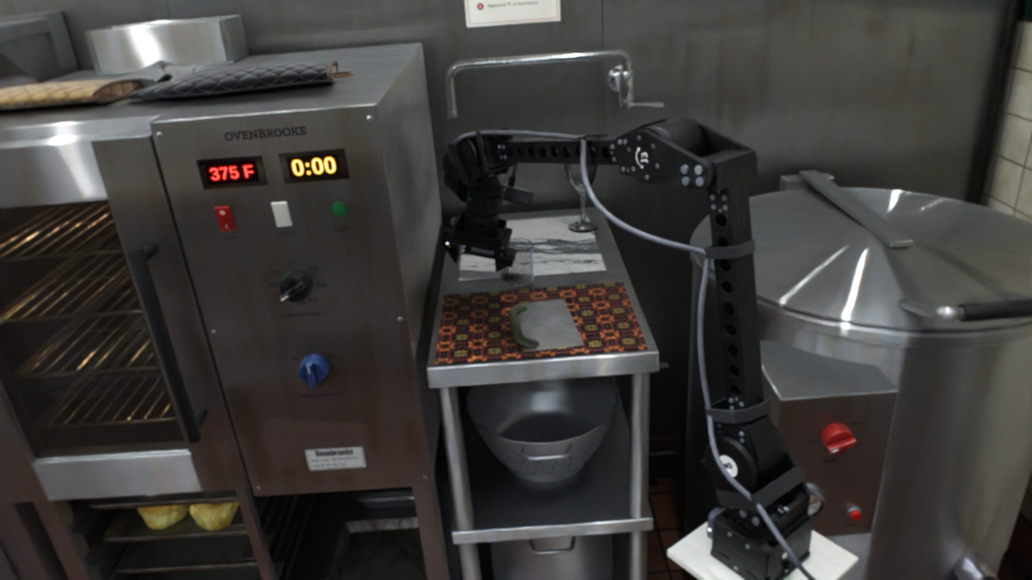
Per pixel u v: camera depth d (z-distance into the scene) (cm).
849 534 126.8
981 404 121.5
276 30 167.3
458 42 169.7
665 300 200.1
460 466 130.8
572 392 161.9
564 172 183.8
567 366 119.6
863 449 118.7
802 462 119.5
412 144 136.9
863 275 129.7
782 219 156.3
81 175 105.2
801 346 126.4
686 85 175.3
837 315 120.9
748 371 87.5
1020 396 123.1
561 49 171.0
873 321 118.3
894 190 173.6
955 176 187.0
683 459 224.3
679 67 173.5
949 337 114.8
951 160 185.1
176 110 108.6
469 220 126.0
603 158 95.5
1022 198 174.9
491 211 124.4
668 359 208.2
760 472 89.2
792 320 124.8
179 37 151.5
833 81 175.8
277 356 119.1
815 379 118.3
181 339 117.2
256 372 120.2
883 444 118.4
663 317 202.3
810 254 138.9
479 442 161.4
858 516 123.2
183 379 115.0
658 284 197.9
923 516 131.7
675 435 219.7
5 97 116.6
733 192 81.0
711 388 150.0
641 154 86.0
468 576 142.3
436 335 129.0
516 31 169.0
